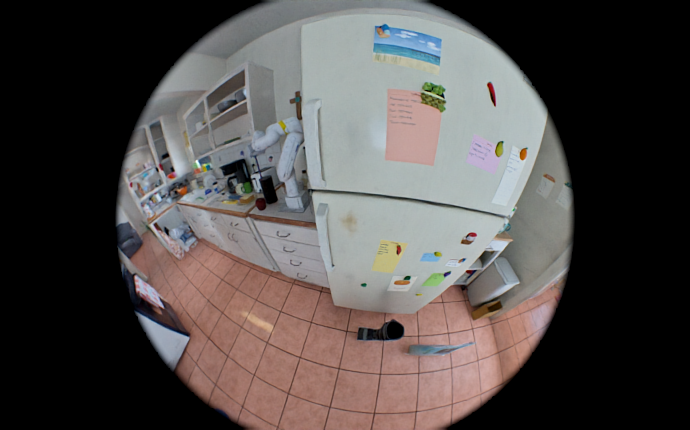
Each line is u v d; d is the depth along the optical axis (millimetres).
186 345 422
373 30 110
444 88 154
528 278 437
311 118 224
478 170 237
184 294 857
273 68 609
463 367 463
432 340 761
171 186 1275
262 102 685
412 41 109
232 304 986
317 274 1095
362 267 575
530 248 483
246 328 828
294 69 624
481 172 236
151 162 734
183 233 1514
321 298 1188
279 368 608
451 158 247
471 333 686
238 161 1038
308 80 204
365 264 556
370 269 574
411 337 828
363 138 274
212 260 1404
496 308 682
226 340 668
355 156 304
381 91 201
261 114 725
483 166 225
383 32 108
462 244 388
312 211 816
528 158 145
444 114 194
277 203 911
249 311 975
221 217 941
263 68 530
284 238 874
